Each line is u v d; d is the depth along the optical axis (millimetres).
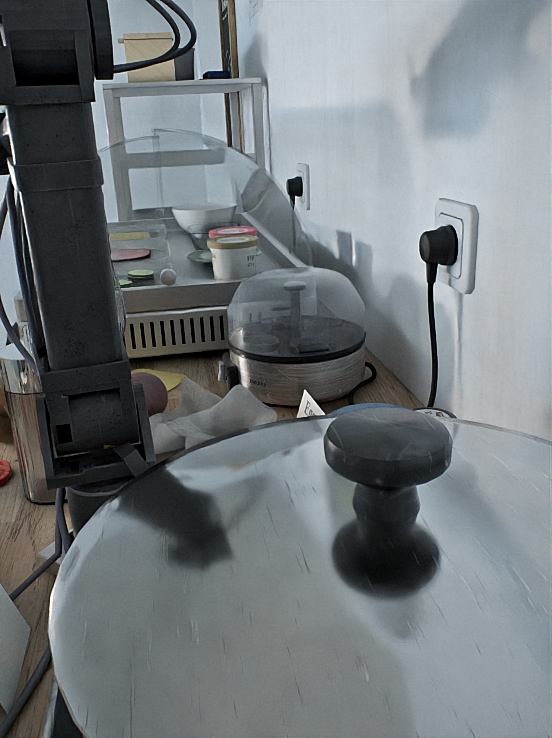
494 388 624
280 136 1515
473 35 596
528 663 170
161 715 168
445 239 651
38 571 494
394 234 847
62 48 400
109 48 409
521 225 549
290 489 246
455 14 625
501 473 253
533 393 557
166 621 195
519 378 577
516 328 574
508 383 597
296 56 1279
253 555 212
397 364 886
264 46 1596
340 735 157
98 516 260
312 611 187
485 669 168
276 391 784
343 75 993
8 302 3831
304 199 1300
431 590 191
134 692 176
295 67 1297
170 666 180
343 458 209
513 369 586
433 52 680
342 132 1028
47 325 464
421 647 174
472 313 653
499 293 597
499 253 589
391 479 203
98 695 177
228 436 321
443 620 181
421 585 193
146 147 3681
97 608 207
